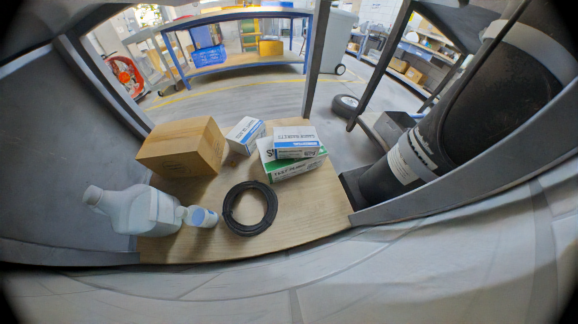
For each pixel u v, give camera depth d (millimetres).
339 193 450
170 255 288
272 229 373
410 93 1714
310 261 240
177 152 324
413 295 51
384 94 1448
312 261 236
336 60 1465
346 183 541
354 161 753
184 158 348
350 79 1620
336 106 963
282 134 388
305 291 121
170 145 337
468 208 106
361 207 475
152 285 144
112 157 300
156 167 361
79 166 165
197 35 2588
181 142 345
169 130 377
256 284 169
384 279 89
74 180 144
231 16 797
